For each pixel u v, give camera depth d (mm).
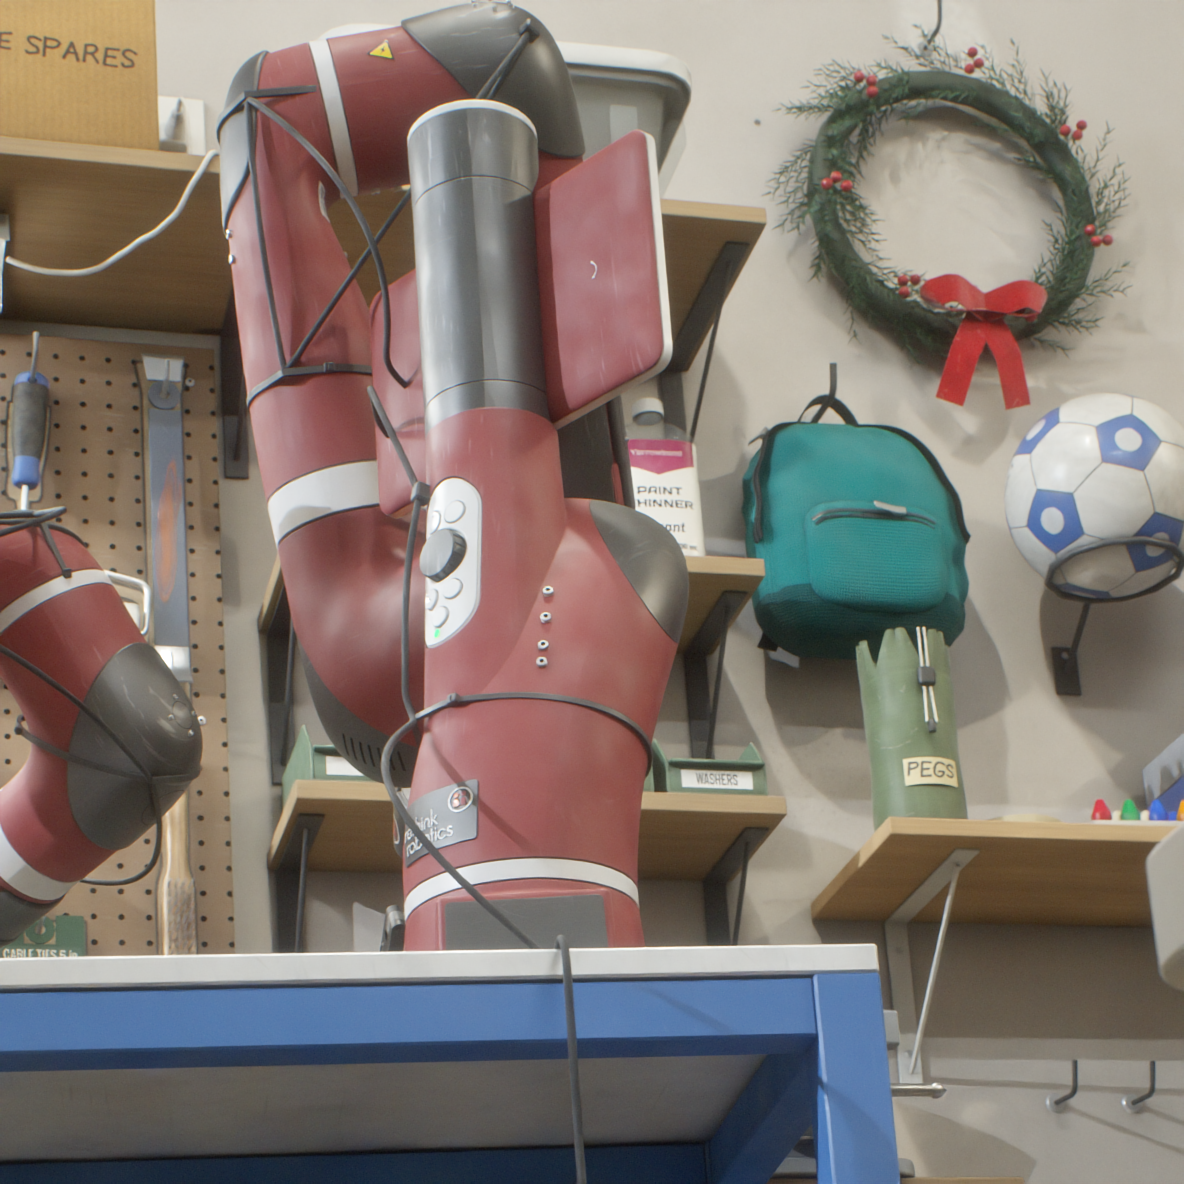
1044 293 3214
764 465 3039
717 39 3307
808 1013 1551
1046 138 3335
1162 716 3201
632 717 1727
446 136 1836
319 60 1986
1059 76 3423
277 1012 1503
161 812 2144
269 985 1509
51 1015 1482
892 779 2859
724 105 3283
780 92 3309
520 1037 1521
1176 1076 3075
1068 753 3155
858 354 3233
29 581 2103
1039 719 3158
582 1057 1554
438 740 1714
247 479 2988
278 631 2931
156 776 2105
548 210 1839
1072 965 3080
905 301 3210
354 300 1982
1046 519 3020
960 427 3241
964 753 3120
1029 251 3337
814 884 3026
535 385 1799
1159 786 3096
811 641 2991
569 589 1745
